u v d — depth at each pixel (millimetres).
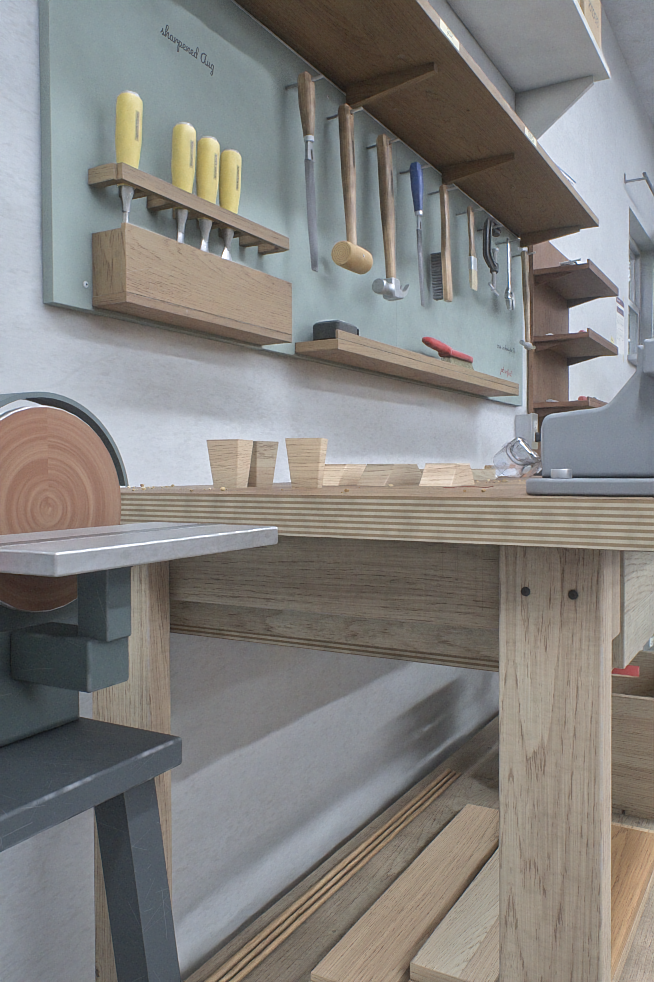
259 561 881
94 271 1006
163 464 1156
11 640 596
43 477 598
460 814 1580
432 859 1399
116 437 1076
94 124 1010
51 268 956
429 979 1060
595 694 674
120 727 646
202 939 1242
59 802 519
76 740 615
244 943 1193
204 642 1240
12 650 596
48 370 977
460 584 769
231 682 1301
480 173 1967
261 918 1259
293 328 1414
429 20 1347
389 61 1481
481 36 2233
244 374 1325
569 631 683
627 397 684
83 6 993
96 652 564
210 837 1257
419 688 1959
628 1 3689
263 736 1381
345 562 829
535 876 702
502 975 719
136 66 1073
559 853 692
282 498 748
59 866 998
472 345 2202
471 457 2263
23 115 943
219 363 1267
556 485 670
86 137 999
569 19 2151
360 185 1628
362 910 1280
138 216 1079
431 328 1952
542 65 2395
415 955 1088
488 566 755
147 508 827
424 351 1916
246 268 1194
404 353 1609
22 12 941
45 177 958
